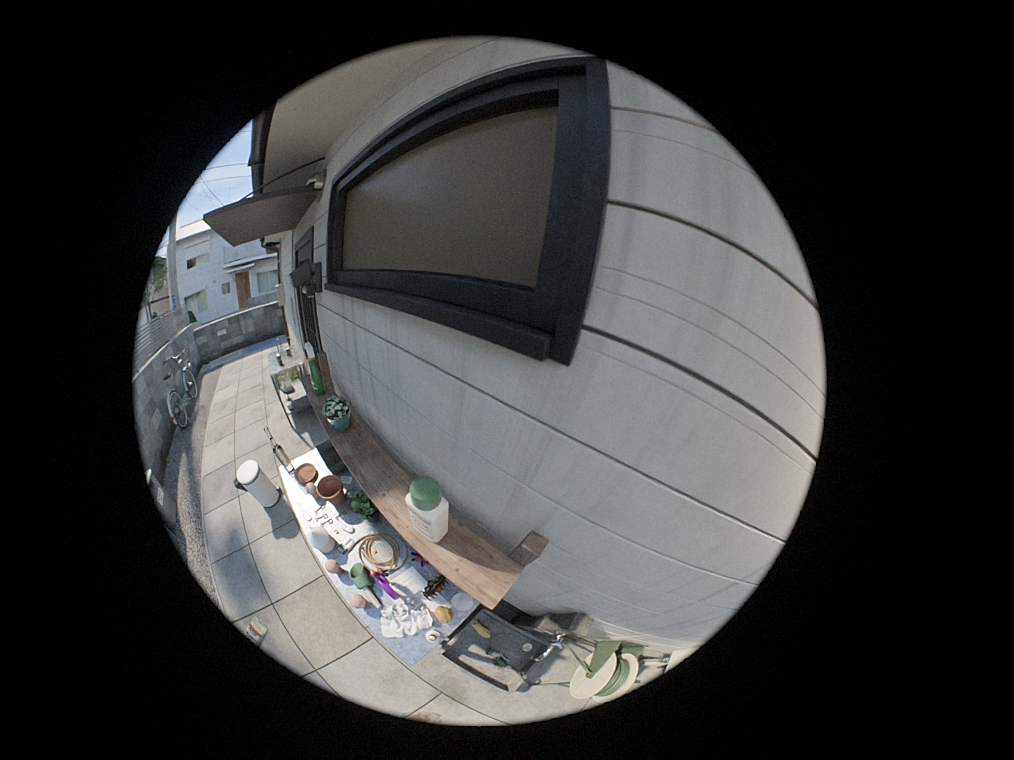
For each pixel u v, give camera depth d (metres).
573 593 0.413
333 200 0.512
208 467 1.044
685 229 0.110
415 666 0.469
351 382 0.834
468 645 0.660
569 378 0.256
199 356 2.426
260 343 4.042
